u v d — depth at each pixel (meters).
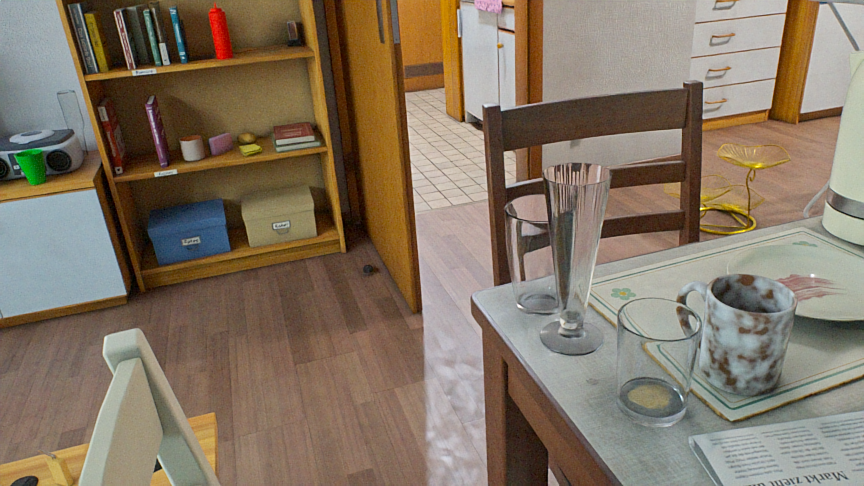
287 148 2.468
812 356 0.678
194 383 1.928
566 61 3.002
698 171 1.212
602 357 0.704
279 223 2.573
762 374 0.612
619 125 1.181
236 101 2.582
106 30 2.344
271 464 1.607
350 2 2.235
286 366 1.980
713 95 3.849
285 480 1.556
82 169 2.265
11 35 2.273
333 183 2.551
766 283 0.643
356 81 2.401
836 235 0.929
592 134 1.178
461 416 1.728
